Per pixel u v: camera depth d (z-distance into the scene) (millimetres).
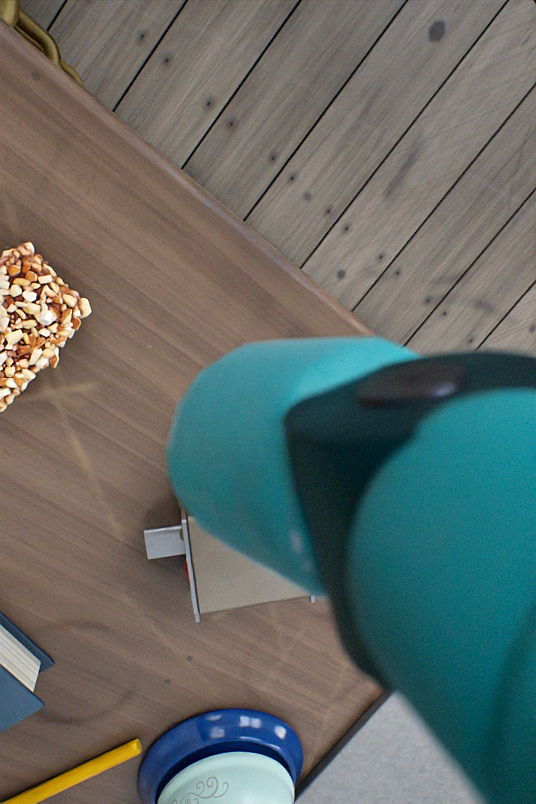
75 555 236
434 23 1002
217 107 988
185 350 213
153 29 931
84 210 190
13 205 186
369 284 1149
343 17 974
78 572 239
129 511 233
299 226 1084
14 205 186
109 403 215
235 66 971
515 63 1051
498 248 1171
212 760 263
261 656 273
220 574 216
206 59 960
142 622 253
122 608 249
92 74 937
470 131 1079
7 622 239
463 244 1155
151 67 949
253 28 956
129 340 208
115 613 249
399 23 992
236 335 215
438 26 1005
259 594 223
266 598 224
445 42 1016
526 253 1186
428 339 1215
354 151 1054
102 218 192
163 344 211
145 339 209
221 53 961
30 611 241
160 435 224
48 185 186
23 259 182
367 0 972
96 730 271
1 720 228
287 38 970
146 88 959
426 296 1180
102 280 199
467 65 1037
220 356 217
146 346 210
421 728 302
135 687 266
